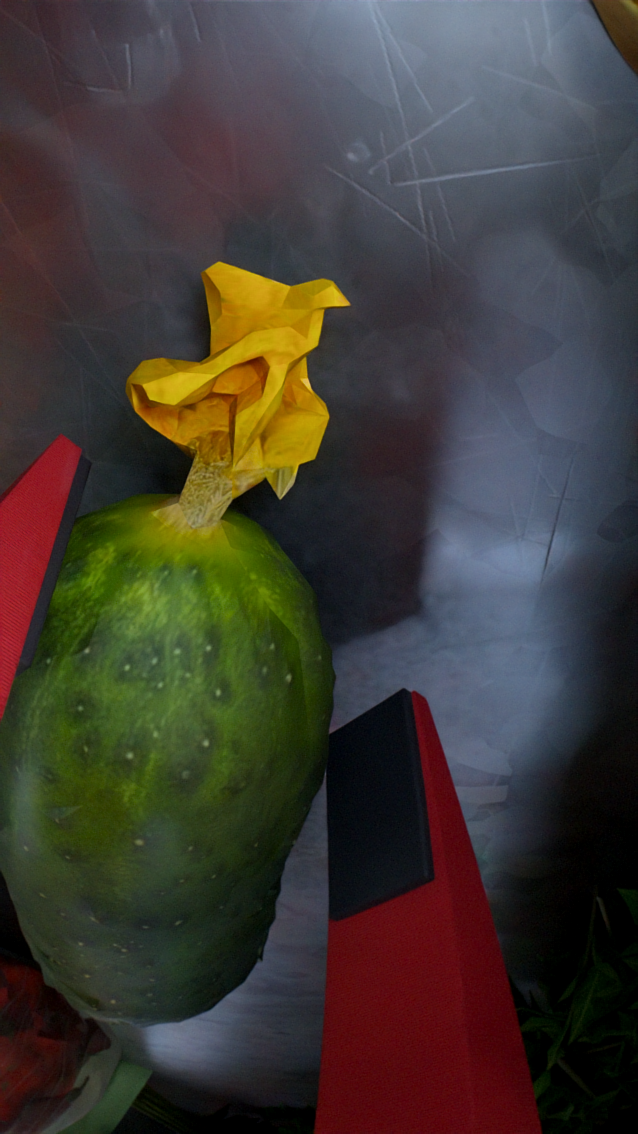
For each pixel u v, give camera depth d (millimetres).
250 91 80
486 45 70
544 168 74
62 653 78
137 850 76
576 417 86
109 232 92
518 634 104
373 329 89
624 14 60
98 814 76
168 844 76
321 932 173
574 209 75
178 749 73
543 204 76
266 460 80
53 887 86
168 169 86
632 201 72
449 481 95
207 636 76
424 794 86
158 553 81
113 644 76
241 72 79
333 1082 59
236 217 87
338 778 99
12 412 108
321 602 111
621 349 80
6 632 64
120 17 79
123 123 85
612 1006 97
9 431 110
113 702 75
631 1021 98
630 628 98
